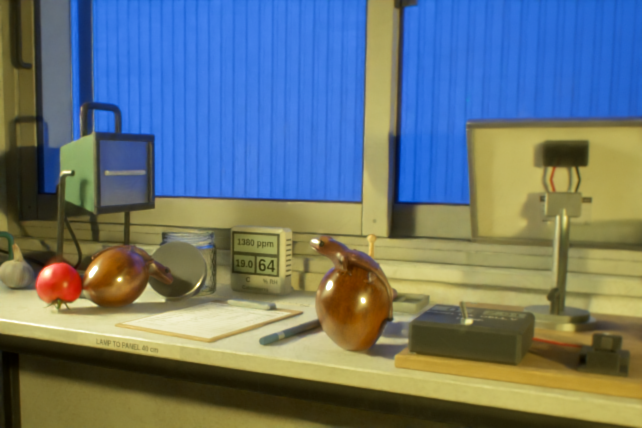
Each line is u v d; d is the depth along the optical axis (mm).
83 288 1080
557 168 920
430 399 769
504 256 1146
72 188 1199
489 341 743
